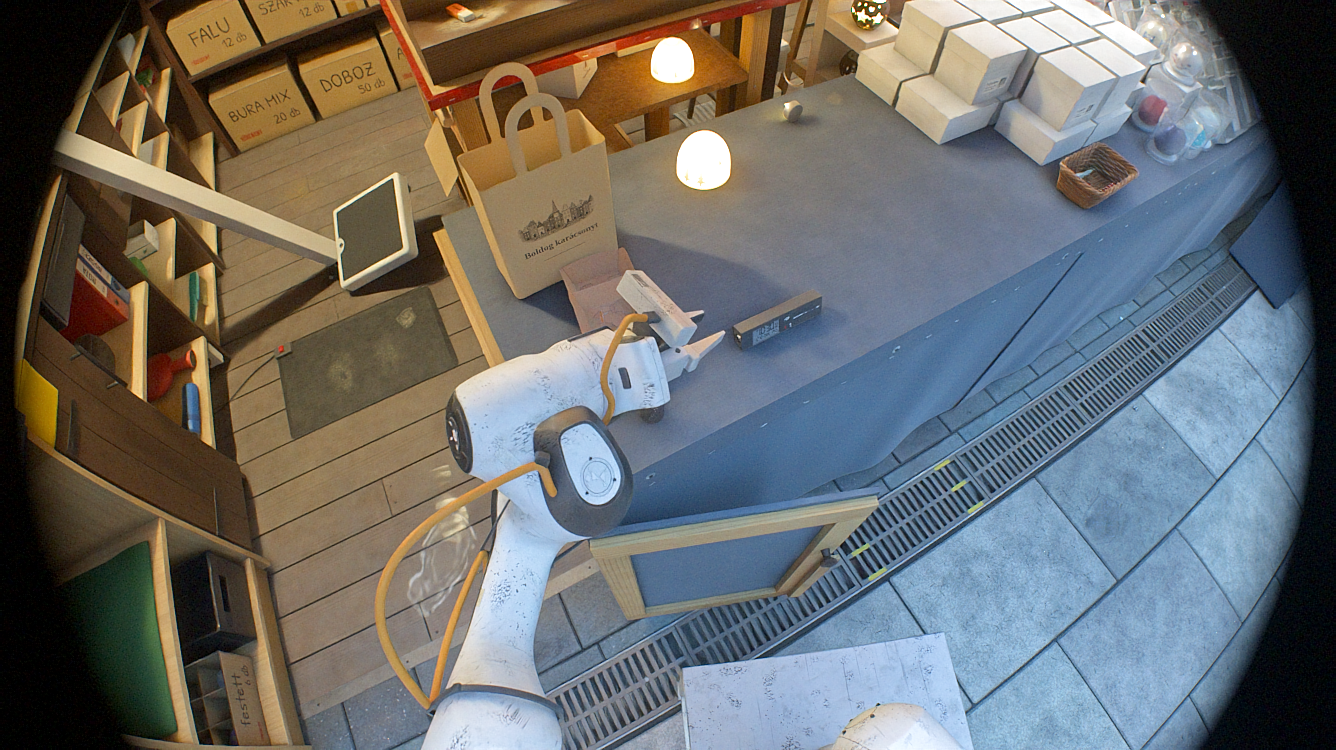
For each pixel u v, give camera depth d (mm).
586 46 1017
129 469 1133
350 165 2472
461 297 932
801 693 733
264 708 1256
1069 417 1774
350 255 2016
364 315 2013
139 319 1460
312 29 2310
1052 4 1103
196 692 1255
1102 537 1561
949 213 989
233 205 1670
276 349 1927
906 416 1363
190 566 1302
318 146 2558
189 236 1955
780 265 929
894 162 1060
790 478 1345
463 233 978
